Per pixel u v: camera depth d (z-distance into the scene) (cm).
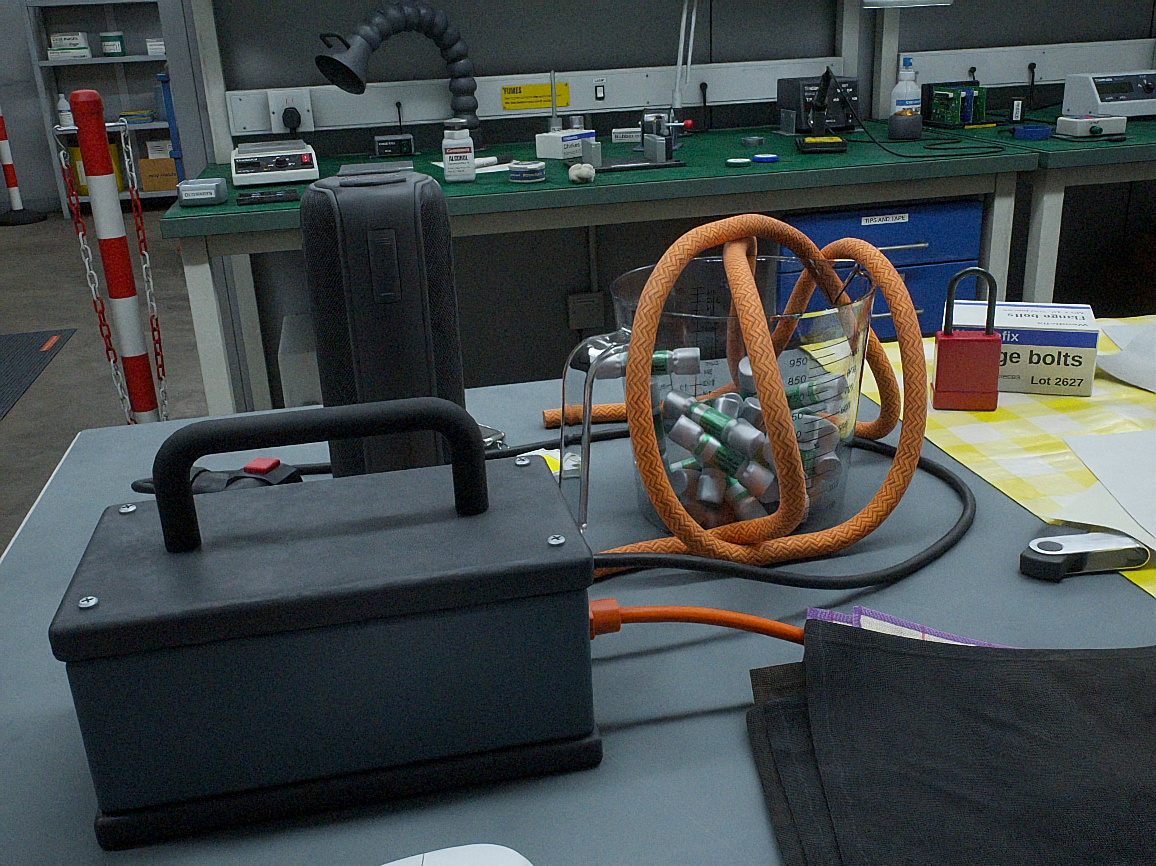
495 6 243.0
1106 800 35.0
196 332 180.1
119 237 243.3
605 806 37.1
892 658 41.1
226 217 172.3
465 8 241.9
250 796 36.6
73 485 65.6
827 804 35.7
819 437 52.1
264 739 36.1
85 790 39.1
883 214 199.0
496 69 247.5
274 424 36.9
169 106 484.6
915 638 42.3
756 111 262.8
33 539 58.8
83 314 435.2
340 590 34.8
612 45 250.9
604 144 237.7
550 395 77.2
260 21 234.4
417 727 37.2
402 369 53.0
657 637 46.9
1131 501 56.8
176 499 36.9
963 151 201.8
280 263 252.0
